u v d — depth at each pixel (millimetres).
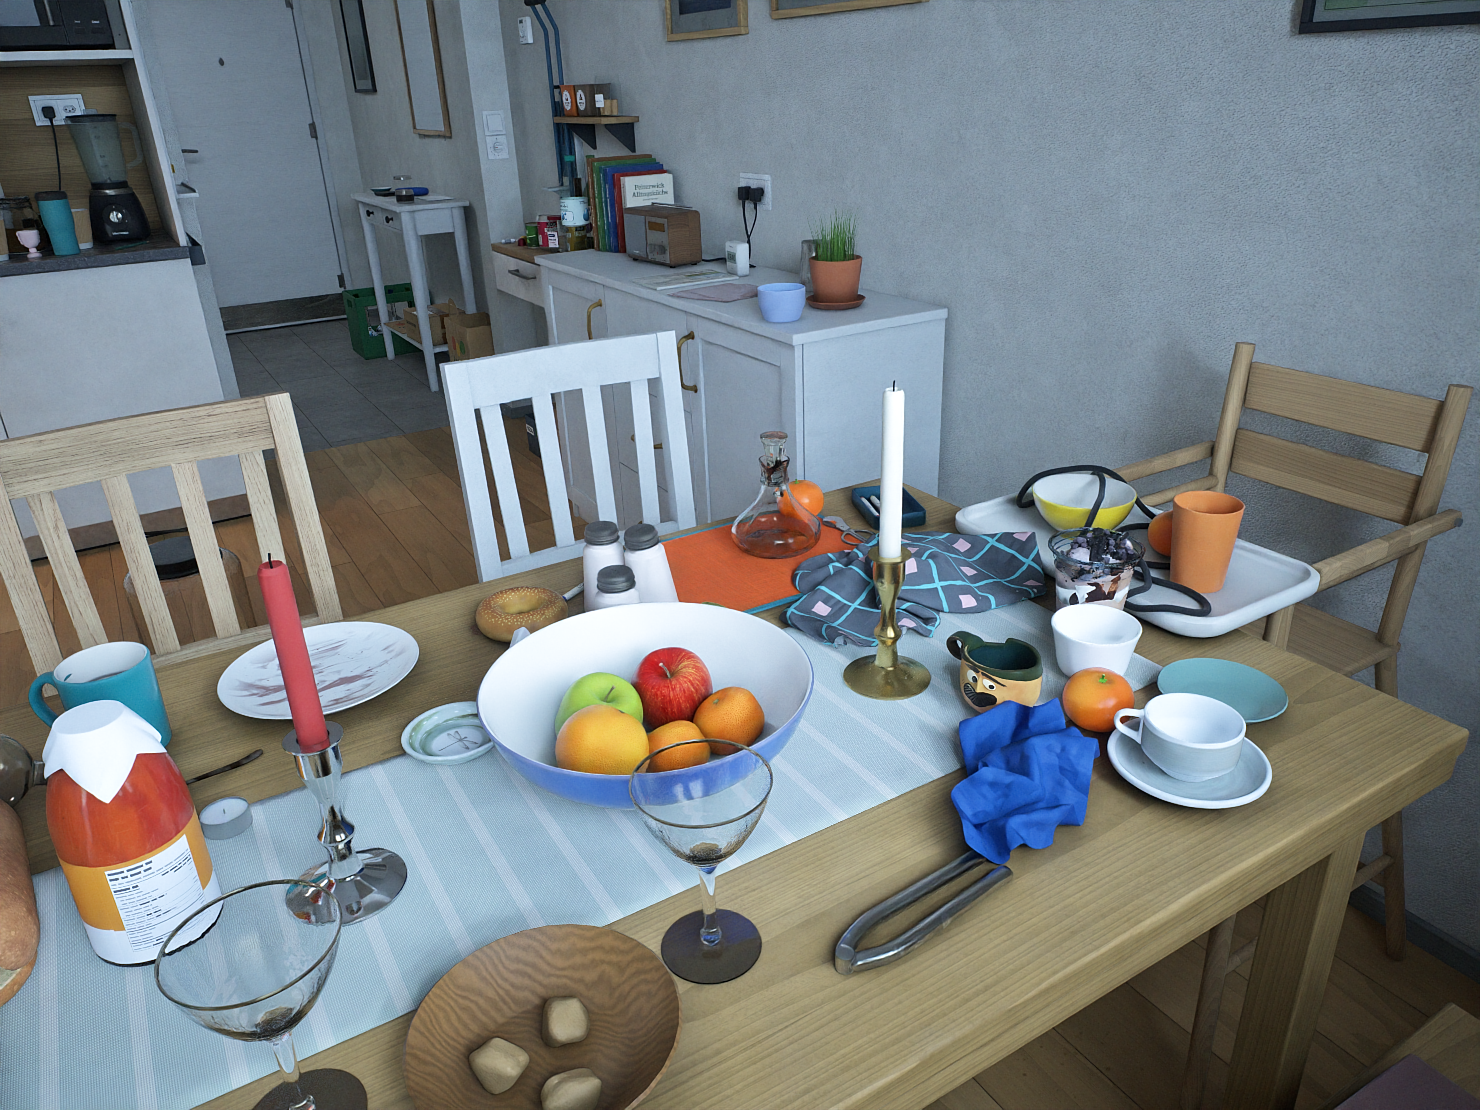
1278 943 1086
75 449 1429
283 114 6191
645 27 3116
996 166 2083
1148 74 1750
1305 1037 1130
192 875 760
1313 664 1080
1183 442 1868
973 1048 695
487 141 4156
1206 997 1400
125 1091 662
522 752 902
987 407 2271
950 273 2268
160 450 1493
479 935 774
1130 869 815
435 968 746
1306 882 1038
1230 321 1732
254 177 6223
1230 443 1594
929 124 2212
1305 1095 1471
